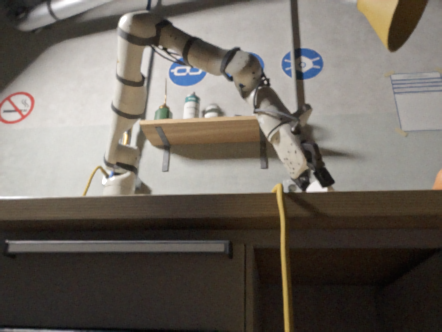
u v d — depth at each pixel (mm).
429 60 1659
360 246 700
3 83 1921
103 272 701
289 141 823
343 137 1549
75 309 678
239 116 1452
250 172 1533
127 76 1046
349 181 1464
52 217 724
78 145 1697
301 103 1645
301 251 864
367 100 1610
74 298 687
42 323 675
